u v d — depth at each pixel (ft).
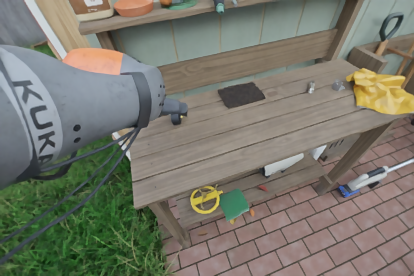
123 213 4.422
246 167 2.006
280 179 4.155
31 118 0.534
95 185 5.117
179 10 1.819
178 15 1.837
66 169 0.932
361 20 3.242
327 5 2.834
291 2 2.625
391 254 3.734
